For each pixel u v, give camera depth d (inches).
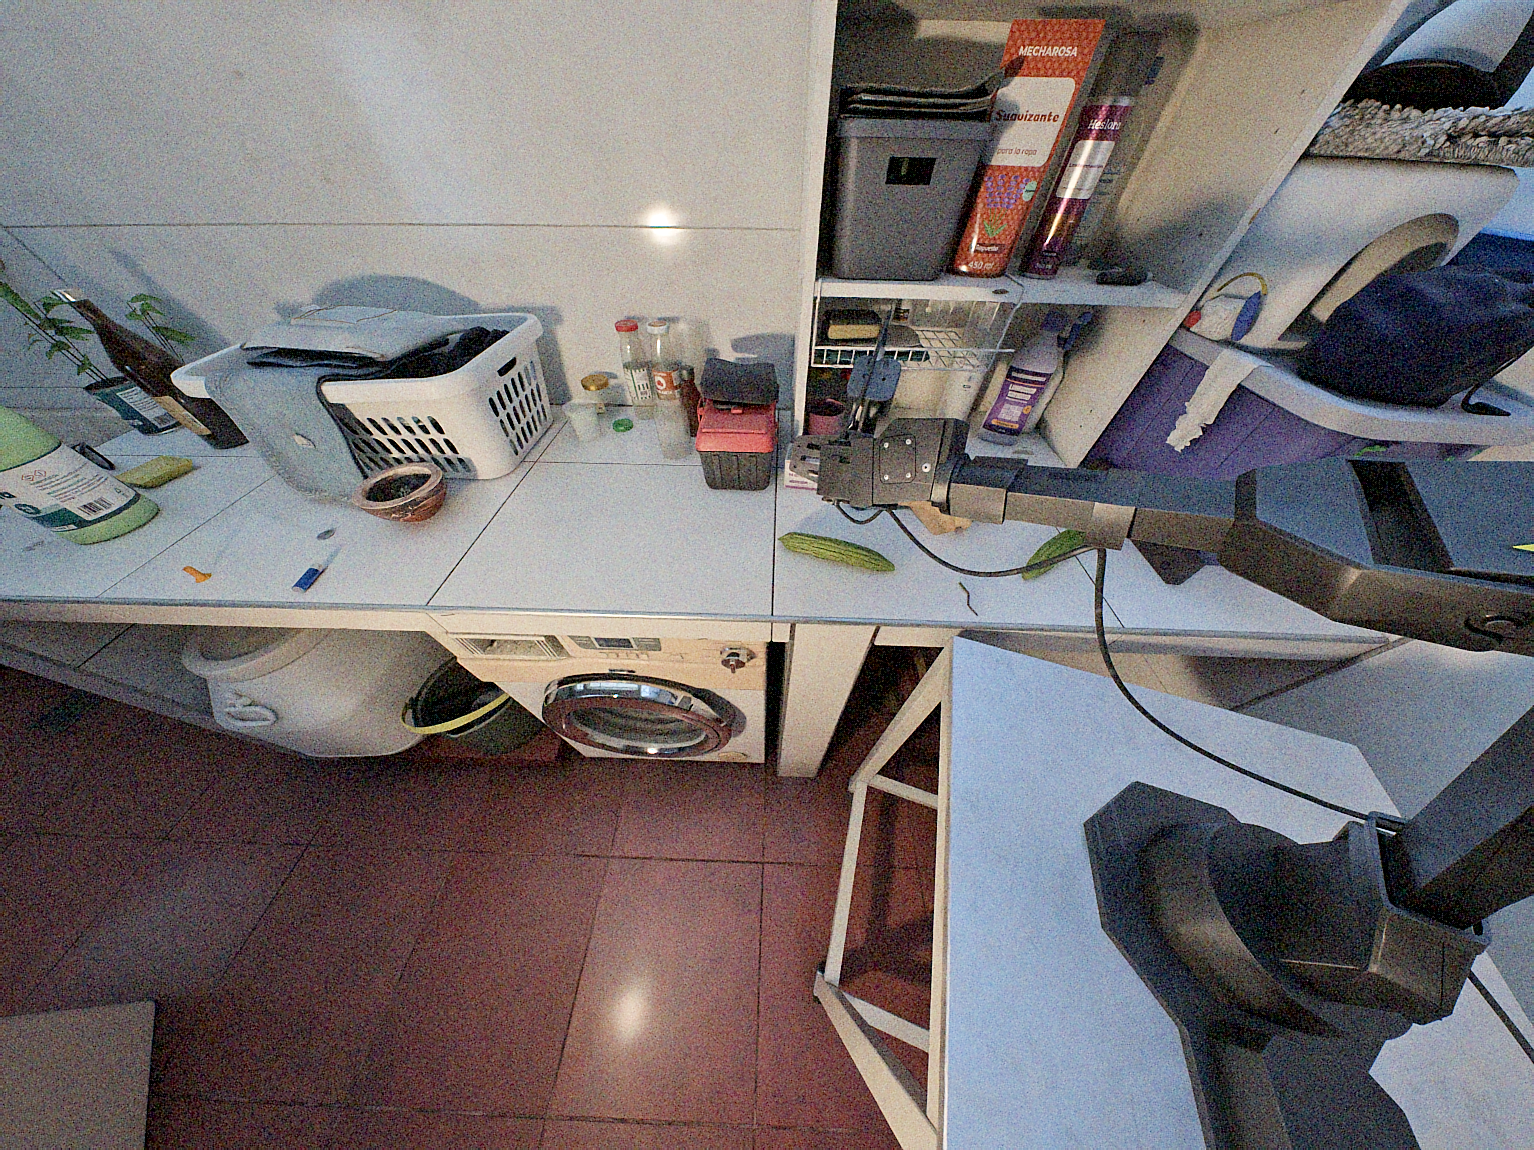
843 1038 22.71
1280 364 20.63
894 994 37.28
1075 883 14.51
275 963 38.05
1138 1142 10.75
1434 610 5.26
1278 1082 10.15
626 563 24.83
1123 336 26.60
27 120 24.60
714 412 28.13
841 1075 34.03
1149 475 8.60
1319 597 6.05
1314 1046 11.69
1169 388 25.13
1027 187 20.98
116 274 31.19
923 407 37.91
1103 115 18.92
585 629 23.43
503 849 44.37
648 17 21.37
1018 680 19.88
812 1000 36.96
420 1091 33.12
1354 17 15.68
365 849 44.18
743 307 32.19
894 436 11.26
